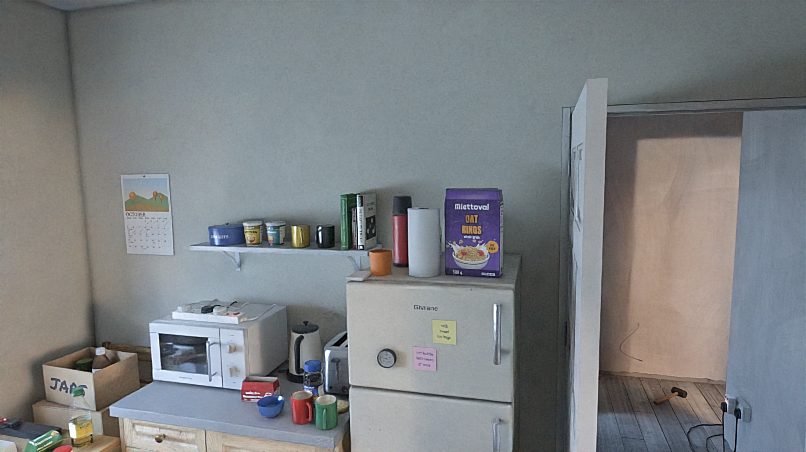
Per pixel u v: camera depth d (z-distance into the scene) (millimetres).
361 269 2346
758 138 2824
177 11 2447
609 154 4121
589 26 1964
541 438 2210
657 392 3988
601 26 1953
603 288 4258
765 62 1822
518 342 1914
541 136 2061
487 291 1550
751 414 2854
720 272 4004
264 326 2178
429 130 2183
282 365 2343
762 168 2766
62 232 2627
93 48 2606
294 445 1805
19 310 2417
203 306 2184
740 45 1836
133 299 2729
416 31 2147
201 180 2524
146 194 2619
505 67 2067
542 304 2140
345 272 2370
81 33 2615
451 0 2093
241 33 2369
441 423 1641
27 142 2441
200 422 1857
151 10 2486
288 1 2287
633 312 4216
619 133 4082
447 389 1622
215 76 2433
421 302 1611
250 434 1802
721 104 1875
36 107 2481
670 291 4119
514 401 1681
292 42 2306
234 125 2437
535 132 2065
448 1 2097
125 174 2646
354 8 2208
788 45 1797
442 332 1602
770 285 2645
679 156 3985
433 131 2178
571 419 1556
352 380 1711
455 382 1612
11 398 2387
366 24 2202
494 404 1591
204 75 2449
